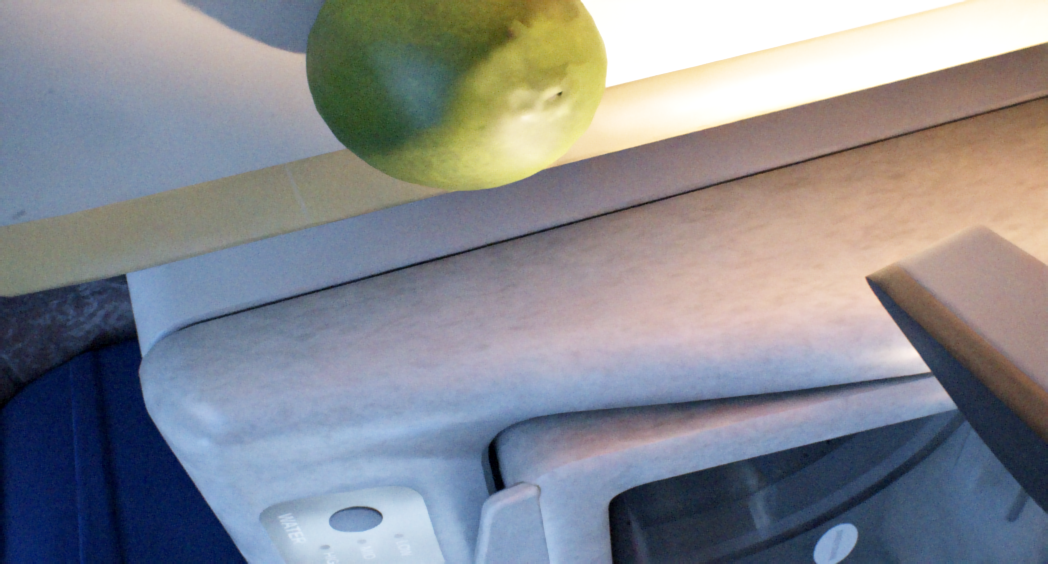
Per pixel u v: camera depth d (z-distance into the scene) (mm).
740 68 344
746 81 350
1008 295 50
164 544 1231
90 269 316
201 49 276
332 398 392
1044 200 440
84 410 1401
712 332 398
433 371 395
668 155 487
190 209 311
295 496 430
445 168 244
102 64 270
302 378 394
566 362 396
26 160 283
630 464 407
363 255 447
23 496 1358
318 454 410
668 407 420
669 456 410
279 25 278
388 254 446
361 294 425
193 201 310
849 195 452
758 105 360
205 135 296
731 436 411
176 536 1240
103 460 1329
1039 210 435
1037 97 506
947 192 448
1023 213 434
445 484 444
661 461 411
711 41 333
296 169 314
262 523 440
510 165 247
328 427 397
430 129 233
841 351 399
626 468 409
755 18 332
